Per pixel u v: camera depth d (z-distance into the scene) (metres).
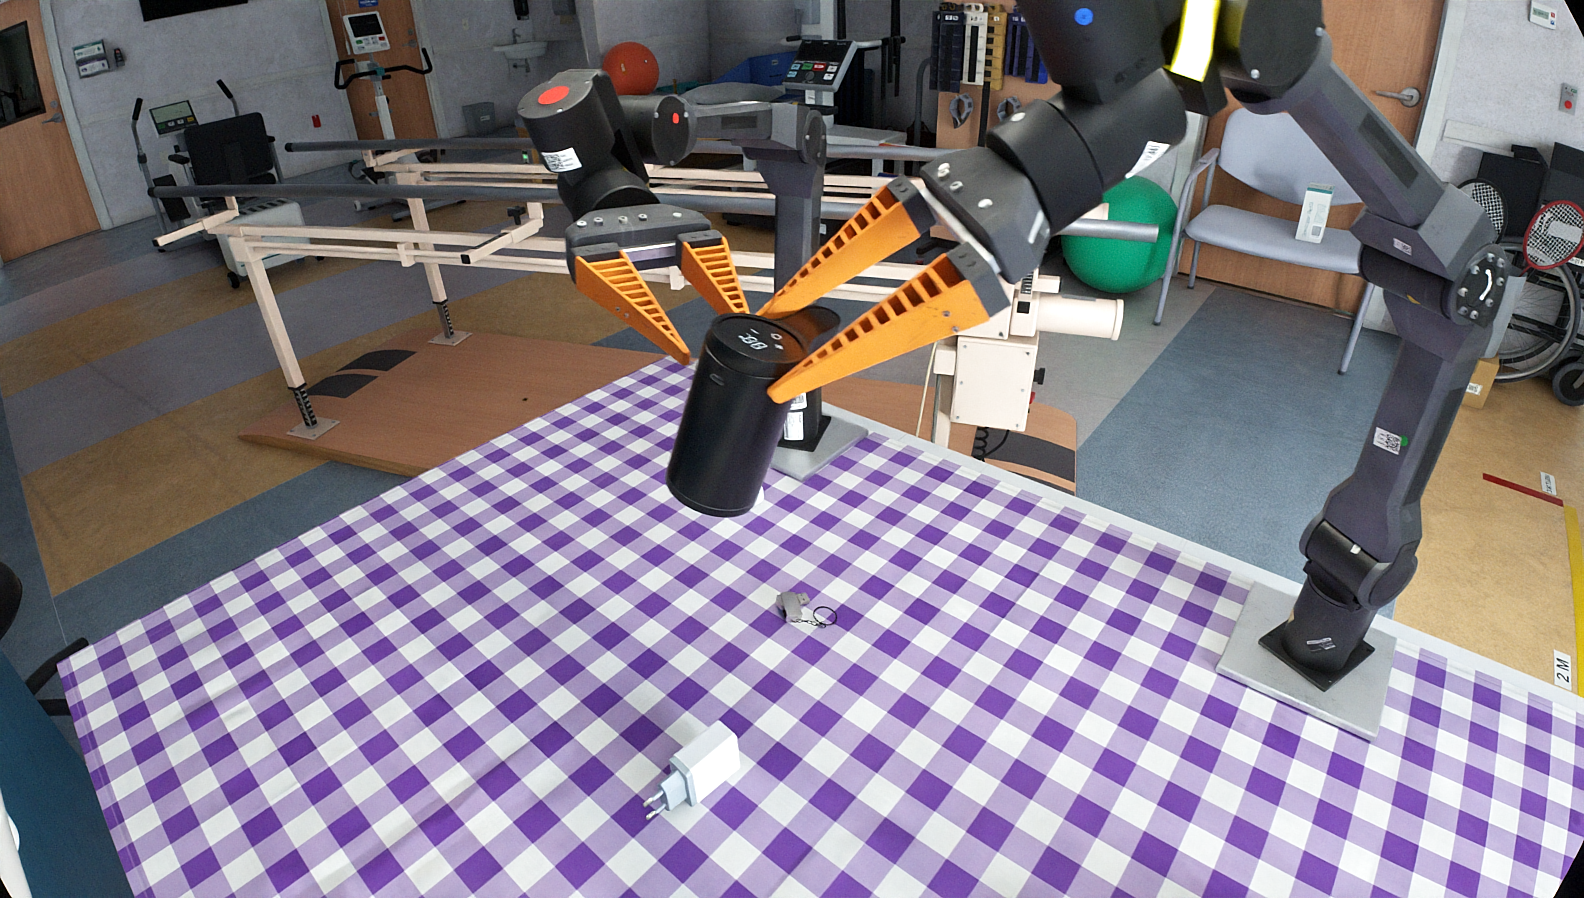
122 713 0.697
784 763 0.656
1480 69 2.576
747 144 0.837
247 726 0.691
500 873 0.574
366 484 2.473
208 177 4.077
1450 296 0.457
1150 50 0.343
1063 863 0.567
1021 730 0.674
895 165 4.448
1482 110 2.635
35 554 2.177
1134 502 2.258
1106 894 0.543
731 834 0.601
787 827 0.605
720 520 0.947
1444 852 0.533
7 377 3.388
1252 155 3.180
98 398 3.114
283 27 6.437
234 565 2.132
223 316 3.871
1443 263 0.442
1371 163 0.411
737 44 6.662
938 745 0.665
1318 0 0.339
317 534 0.946
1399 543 0.590
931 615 0.799
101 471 2.593
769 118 0.791
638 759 0.663
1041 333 3.286
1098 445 2.527
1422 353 0.537
